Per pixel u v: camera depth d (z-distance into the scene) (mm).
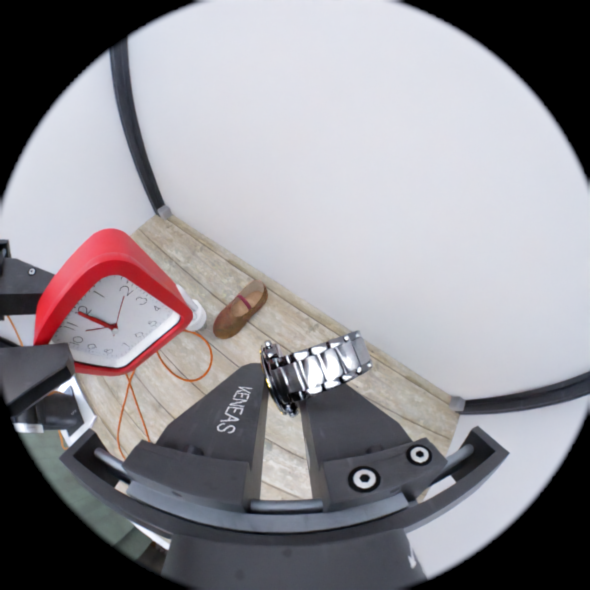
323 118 98
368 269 198
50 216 110
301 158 138
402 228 138
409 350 265
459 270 127
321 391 70
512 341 119
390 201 127
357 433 51
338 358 77
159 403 215
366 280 213
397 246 154
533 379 108
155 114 142
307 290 308
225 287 326
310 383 72
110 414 174
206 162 194
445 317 173
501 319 119
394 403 275
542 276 63
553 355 70
